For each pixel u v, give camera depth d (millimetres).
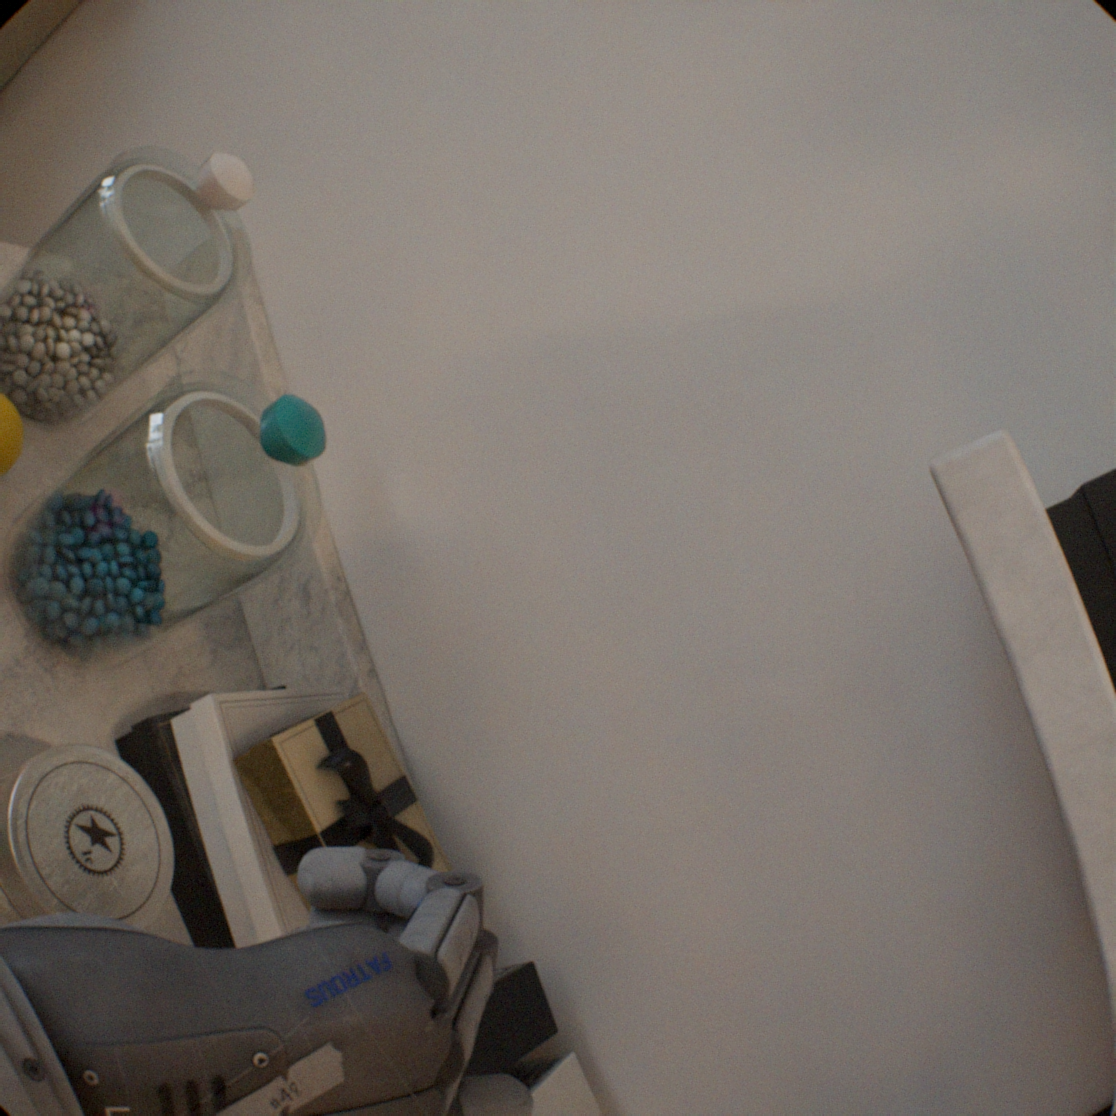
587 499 550
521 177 572
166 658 567
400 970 164
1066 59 420
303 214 653
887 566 474
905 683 469
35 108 855
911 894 464
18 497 510
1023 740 441
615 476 542
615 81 544
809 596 492
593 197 550
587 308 551
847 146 482
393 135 618
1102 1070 403
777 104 499
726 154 513
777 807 498
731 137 512
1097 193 420
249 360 642
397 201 615
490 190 582
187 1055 136
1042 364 438
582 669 550
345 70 641
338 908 220
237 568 643
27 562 474
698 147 521
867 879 475
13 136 873
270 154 671
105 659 512
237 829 471
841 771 483
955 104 453
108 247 760
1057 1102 414
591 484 549
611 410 544
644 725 533
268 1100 143
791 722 495
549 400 562
